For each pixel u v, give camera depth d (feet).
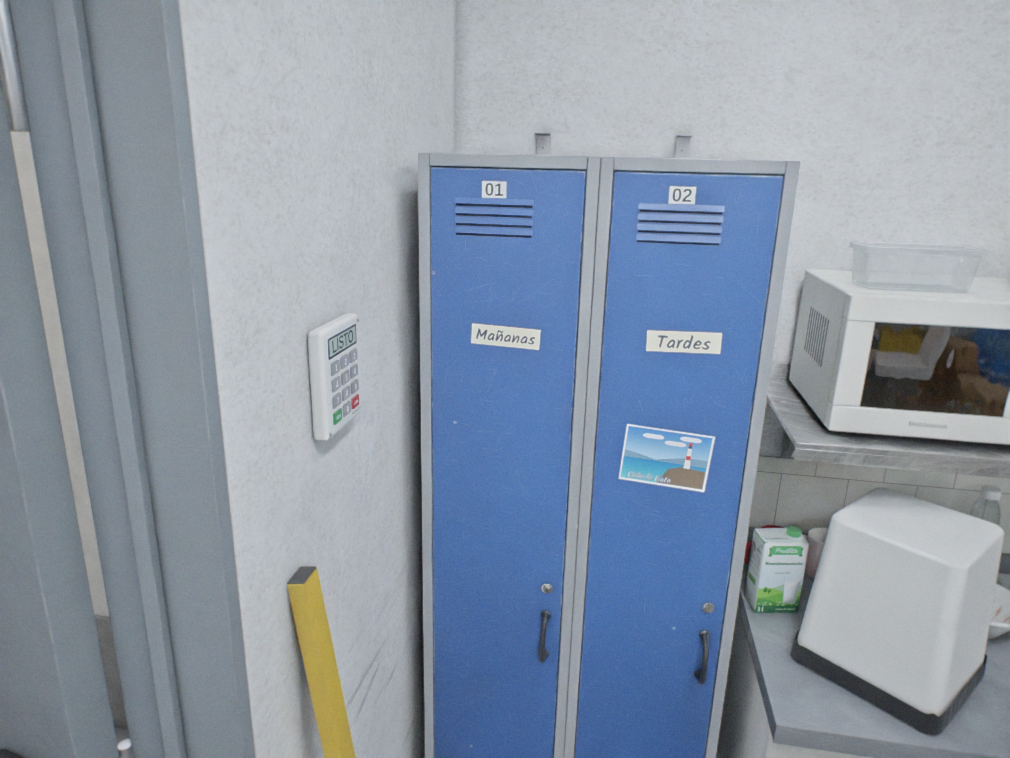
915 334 3.824
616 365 3.869
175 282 2.108
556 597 4.360
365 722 4.021
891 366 3.894
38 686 2.470
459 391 4.075
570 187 3.639
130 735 2.697
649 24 4.678
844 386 3.966
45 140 2.049
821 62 4.570
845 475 5.304
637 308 3.759
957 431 3.930
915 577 3.698
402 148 3.932
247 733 2.641
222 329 2.269
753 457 3.886
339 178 3.103
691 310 3.713
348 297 3.306
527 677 4.571
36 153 2.065
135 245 2.096
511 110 4.985
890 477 5.249
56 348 6.219
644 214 3.613
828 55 4.552
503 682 4.615
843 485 5.328
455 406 4.106
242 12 2.251
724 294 3.661
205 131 2.101
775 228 3.526
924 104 4.538
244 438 2.456
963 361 3.822
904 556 3.729
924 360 3.855
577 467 4.084
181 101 1.984
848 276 4.498
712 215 3.559
